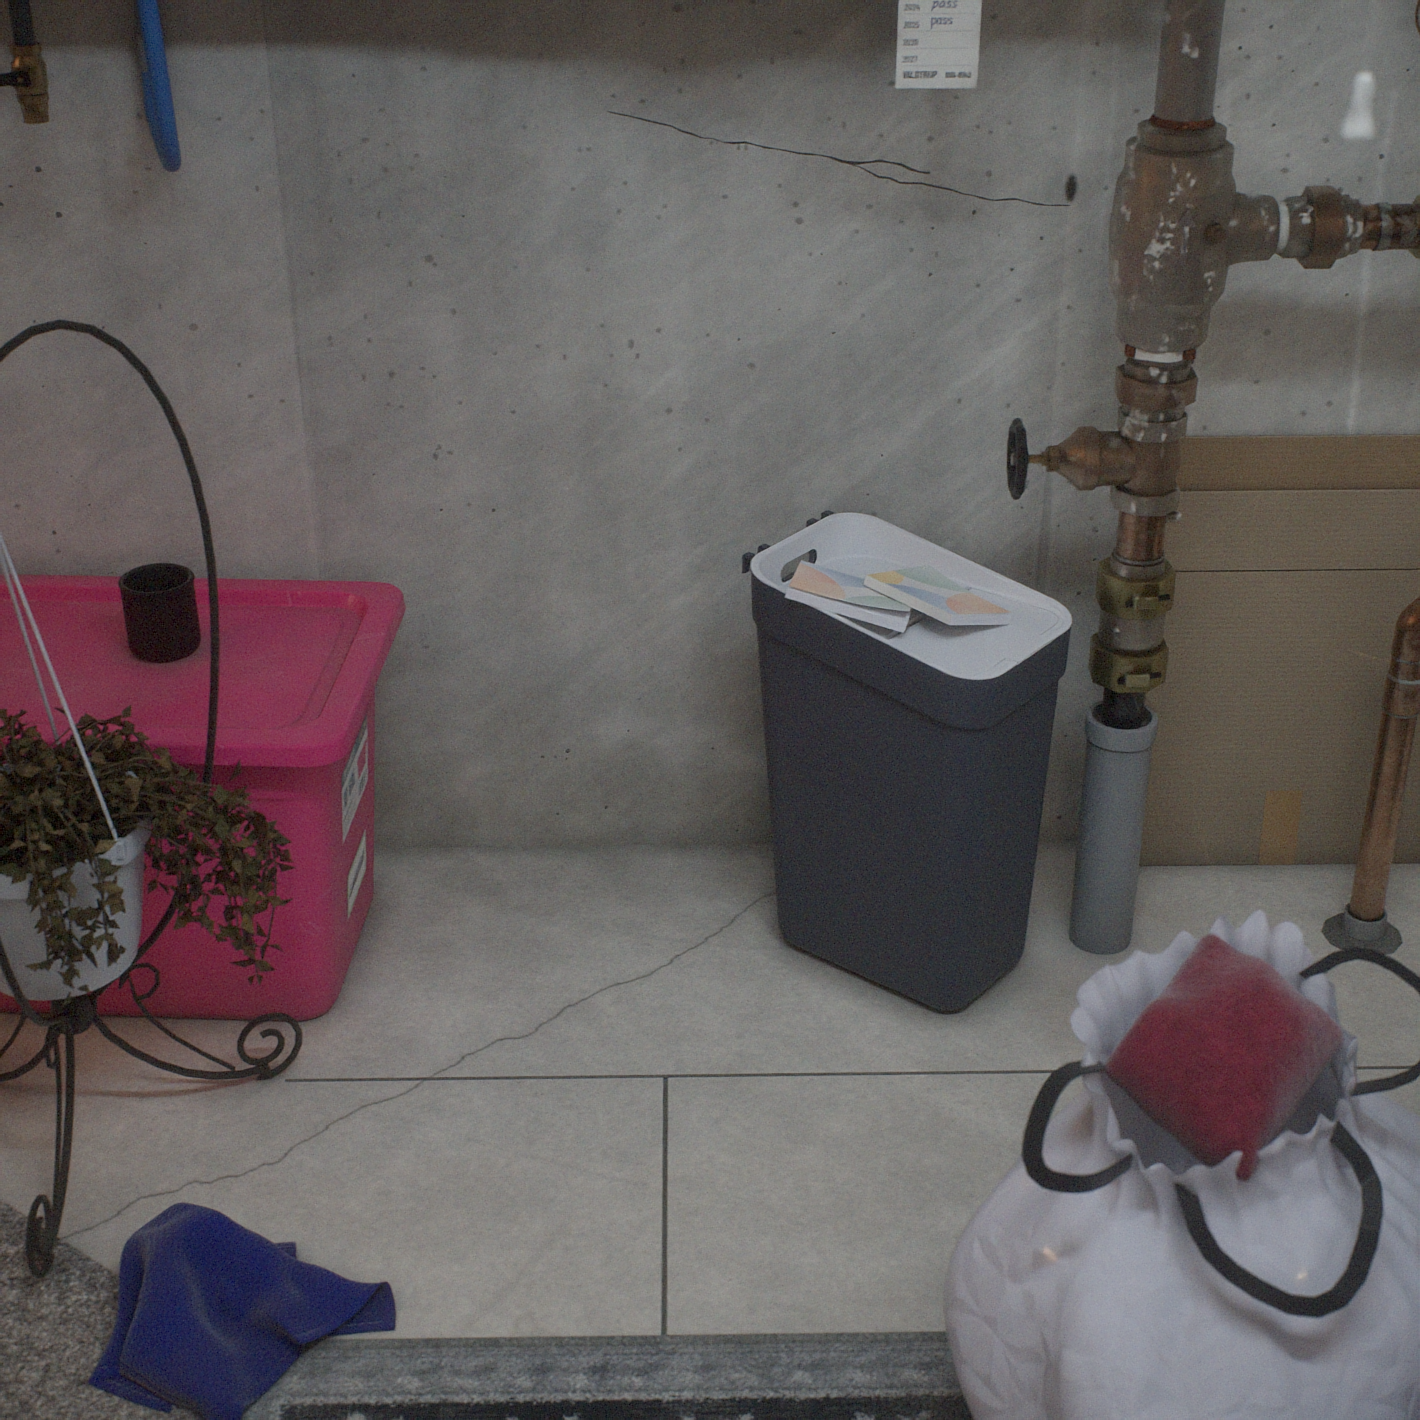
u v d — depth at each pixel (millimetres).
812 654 2461
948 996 2574
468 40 2422
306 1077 2502
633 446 2659
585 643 2790
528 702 2830
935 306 2579
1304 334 2603
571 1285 2206
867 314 2582
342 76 2439
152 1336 2078
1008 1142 2398
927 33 2160
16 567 2726
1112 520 2717
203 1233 2171
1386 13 2422
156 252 2533
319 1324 2141
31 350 2589
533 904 2814
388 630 2582
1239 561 2716
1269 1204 1763
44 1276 2208
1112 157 2496
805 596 2424
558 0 2402
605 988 2652
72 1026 2308
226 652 2556
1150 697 2789
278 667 2522
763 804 2911
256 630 2607
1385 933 2735
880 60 2439
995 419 2649
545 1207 2308
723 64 2439
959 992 2572
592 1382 2090
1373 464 2675
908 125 2475
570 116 2464
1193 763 2828
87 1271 2221
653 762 2877
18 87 2199
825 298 2572
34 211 2508
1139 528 2444
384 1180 2346
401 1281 2211
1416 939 2738
